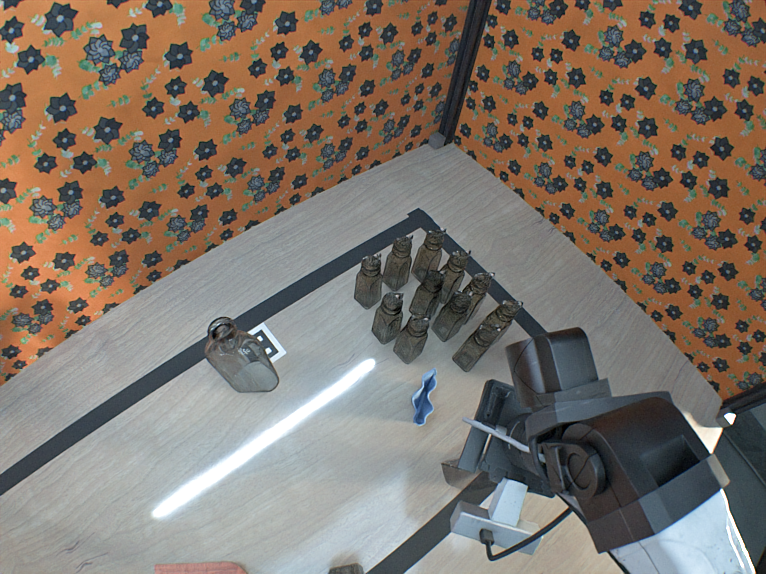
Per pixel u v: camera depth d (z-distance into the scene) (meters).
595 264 0.728
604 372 0.606
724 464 1.394
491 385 0.384
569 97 0.574
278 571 0.417
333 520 0.459
